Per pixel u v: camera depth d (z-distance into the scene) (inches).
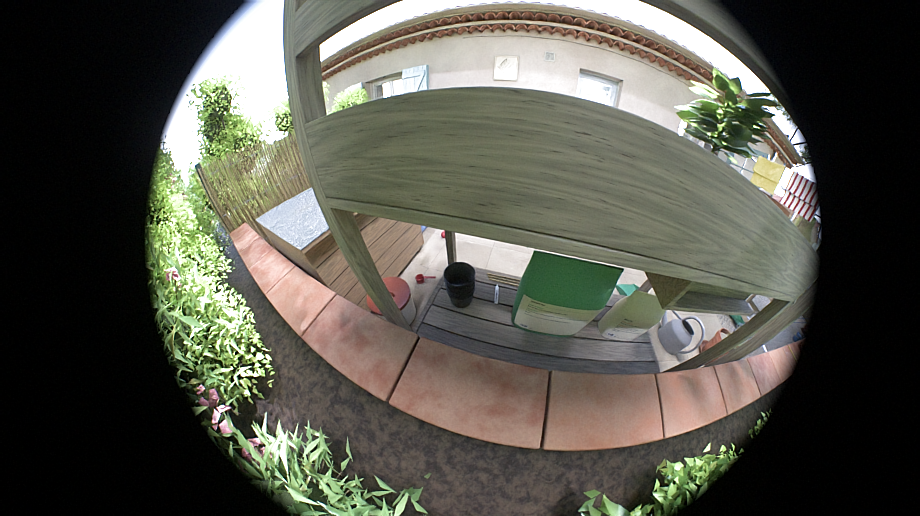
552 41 66.05
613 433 7.18
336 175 7.24
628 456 11.09
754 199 2.16
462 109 4.43
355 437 14.05
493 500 9.12
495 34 70.70
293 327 12.18
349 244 11.36
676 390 8.21
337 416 15.84
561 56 71.03
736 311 6.76
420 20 61.38
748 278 3.57
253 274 15.75
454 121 4.70
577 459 13.26
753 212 2.37
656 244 5.06
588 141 4.05
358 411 17.80
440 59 87.52
